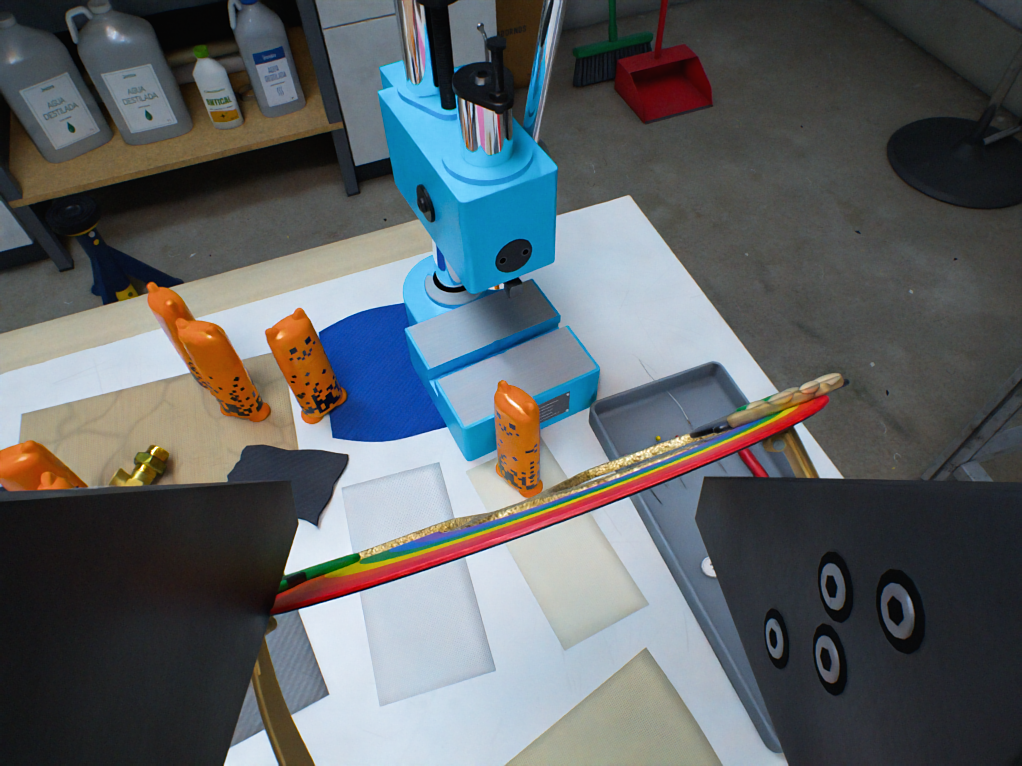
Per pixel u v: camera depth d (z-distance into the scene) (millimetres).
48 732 58
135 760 73
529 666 456
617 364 595
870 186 2091
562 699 444
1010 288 1847
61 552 60
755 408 143
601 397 576
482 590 485
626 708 440
